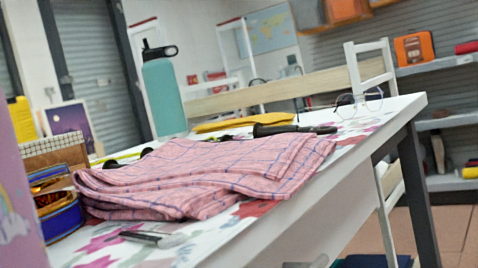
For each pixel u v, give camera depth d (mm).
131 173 582
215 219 413
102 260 370
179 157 648
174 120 1326
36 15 4490
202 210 419
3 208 279
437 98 2693
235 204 449
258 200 444
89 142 3806
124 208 485
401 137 994
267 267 471
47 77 4497
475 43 2334
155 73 1309
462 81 2611
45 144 819
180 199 429
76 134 866
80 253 404
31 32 4419
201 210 420
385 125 760
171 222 437
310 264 479
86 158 876
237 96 1380
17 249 283
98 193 516
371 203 765
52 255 418
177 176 510
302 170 495
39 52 4462
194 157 616
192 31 6556
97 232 464
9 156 290
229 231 370
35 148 805
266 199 441
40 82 4425
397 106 919
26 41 4362
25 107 3410
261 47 7270
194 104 1464
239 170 480
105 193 519
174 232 402
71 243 445
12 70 4293
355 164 616
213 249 337
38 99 4383
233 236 356
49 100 4480
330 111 1117
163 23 6054
